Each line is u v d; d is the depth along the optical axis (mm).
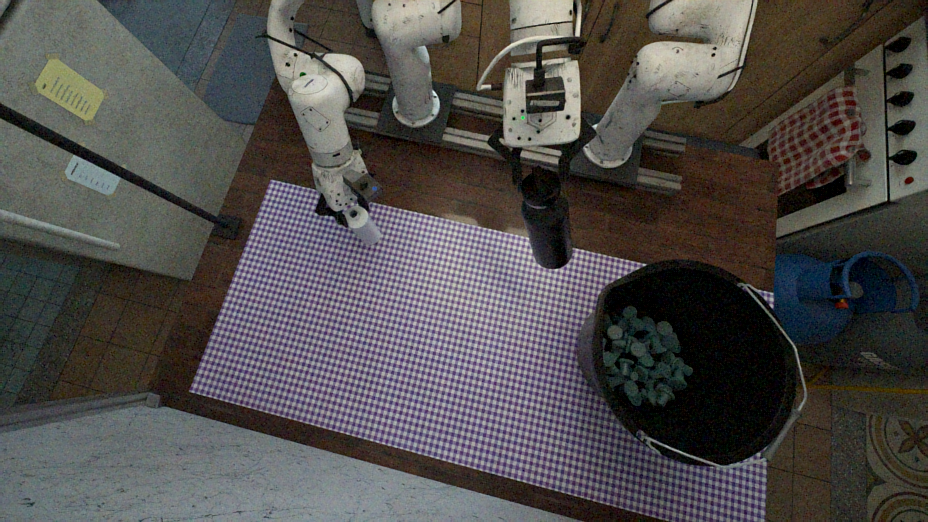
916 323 1093
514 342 874
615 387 832
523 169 980
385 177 979
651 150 972
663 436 631
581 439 823
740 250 921
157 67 1061
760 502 790
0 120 760
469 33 1471
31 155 824
